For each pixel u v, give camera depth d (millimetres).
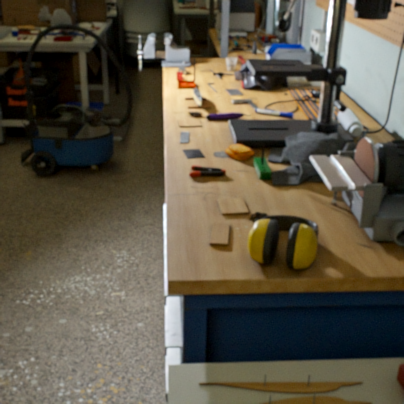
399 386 949
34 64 5198
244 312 1157
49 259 2848
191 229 1217
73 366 2157
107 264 2817
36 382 2078
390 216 1154
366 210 1153
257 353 1202
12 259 2842
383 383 955
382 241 1181
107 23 4846
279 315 1165
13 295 2565
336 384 945
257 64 1669
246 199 1358
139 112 5160
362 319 1182
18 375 2109
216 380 954
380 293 1101
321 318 1175
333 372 977
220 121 1910
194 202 1338
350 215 1292
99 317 2432
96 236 3070
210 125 1868
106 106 5313
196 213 1286
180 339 1223
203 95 2206
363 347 1213
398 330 1200
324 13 2566
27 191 3574
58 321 2402
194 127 1846
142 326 2383
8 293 2578
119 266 2802
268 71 1594
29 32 4317
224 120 1921
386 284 1069
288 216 1207
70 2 4562
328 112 1712
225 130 1825
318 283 1058
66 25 3566
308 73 1603
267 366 987
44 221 3215
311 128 1761
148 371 2141
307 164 1515
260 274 1062
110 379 2099
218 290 1051
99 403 1992
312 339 1196
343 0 1583
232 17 3690
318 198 1371
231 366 985
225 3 2945
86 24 4733
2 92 4310
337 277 1059
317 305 1103
